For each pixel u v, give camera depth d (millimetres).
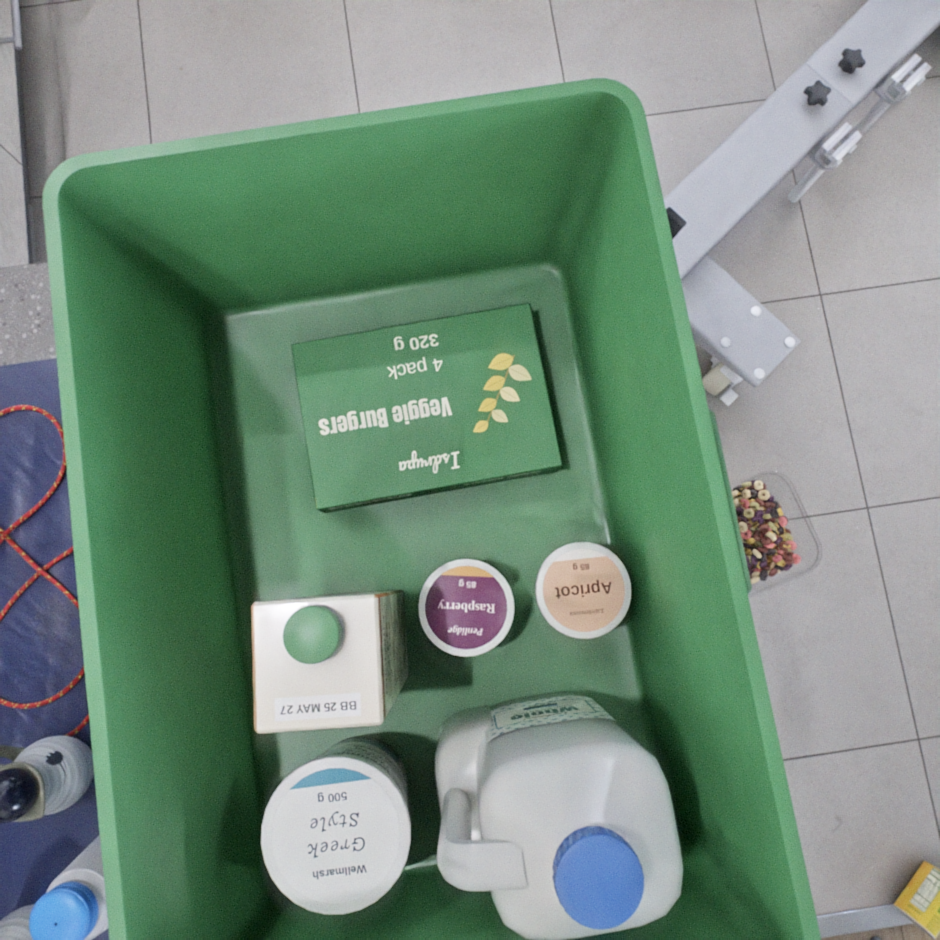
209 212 513
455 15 1710
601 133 491
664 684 559
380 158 485
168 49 1697
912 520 1552
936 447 1573
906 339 1606
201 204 502
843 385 1592
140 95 1681
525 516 636
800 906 392
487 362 619
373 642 426
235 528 634
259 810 597
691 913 475
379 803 487
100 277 482
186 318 620
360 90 1684
